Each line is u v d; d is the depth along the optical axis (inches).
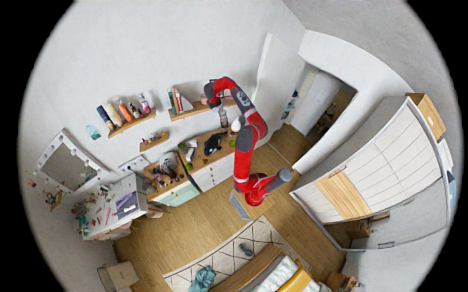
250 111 20.37
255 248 41.36
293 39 28.76
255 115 20.39
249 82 39.61
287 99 59.55
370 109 21.93
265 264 27.50
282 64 32.32
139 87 15.53
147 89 17.58
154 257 25.32
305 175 69.58
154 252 27.31
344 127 37.98
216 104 24.57
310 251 39.09
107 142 15.30
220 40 19.16
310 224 52.35
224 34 17.98
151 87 18.06
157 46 11.38
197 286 20.40
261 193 27.12
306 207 58.25
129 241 24.20
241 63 29.81
